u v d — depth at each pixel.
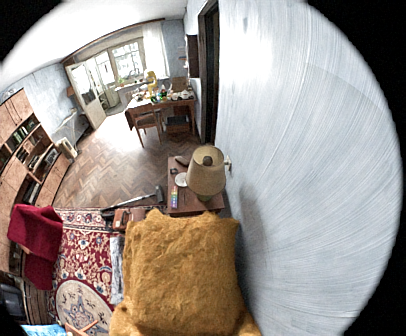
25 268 0.582
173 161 1.197
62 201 1.733
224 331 0.327
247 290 0.548
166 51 2.115
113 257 1.160
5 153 0.624
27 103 0.781
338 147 0.123
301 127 0.221
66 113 2.249
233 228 0.686
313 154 0.200
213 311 0.388
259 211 0.503
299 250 0.242
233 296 0.459
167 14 1.020
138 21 1.114
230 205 0.925
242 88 0.468
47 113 1.591
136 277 0.542
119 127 2.953
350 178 0.101
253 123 0.465
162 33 1.662
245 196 0.649
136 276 0.547
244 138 0.579
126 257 0.852
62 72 1.554
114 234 1.386
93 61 2.649
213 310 0.387
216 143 1.153
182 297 0.427
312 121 0.178
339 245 0.111
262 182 0.468
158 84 2.896
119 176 1.934
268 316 0.278
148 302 0.428
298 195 0.268
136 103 1.899
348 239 0.090
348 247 0.084
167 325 0.371
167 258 0.541
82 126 3.033
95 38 1.183
